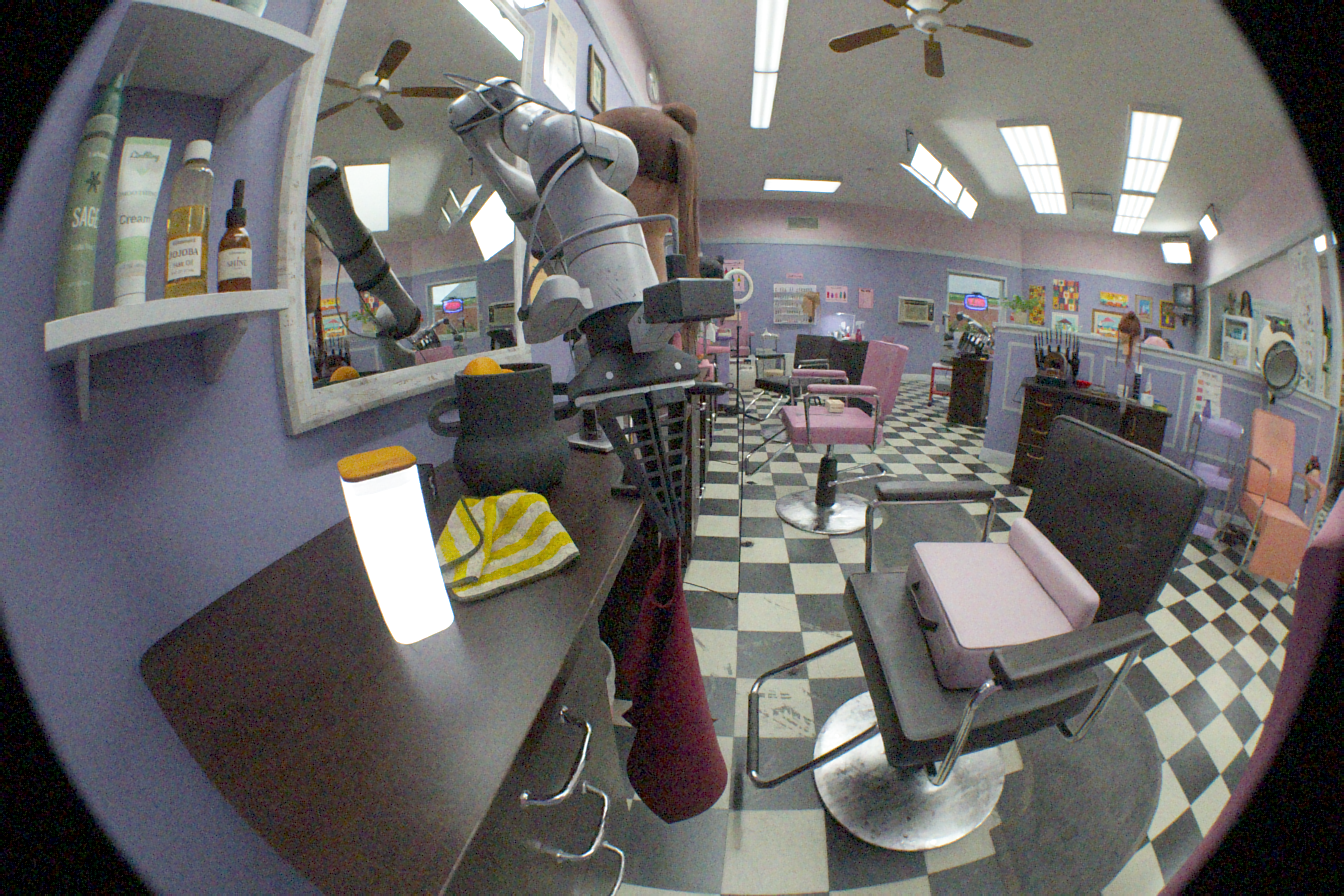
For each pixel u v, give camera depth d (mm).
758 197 6924
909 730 476
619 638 1045
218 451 309
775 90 3125
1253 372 783
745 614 1502
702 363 2169
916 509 2217
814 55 2449
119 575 146
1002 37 1131
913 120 3233
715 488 2717
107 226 111
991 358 4072
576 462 778
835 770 791
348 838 115
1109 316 4958
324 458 487
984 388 3815
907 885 431
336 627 299
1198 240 2587
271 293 275
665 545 327
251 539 349
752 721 818
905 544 1863
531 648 315
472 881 165
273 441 396
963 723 377
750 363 6702
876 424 1866
